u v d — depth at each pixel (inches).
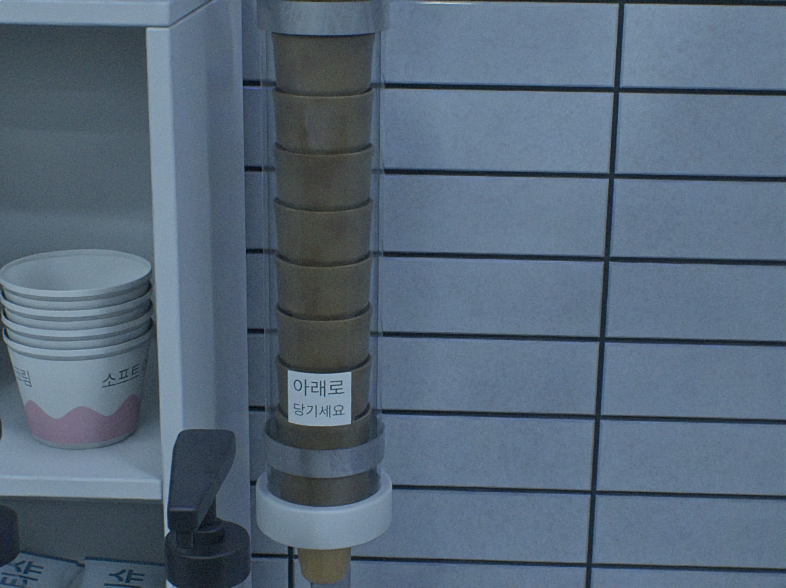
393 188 38.01
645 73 36.88
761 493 40.13
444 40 36.83
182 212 28.46
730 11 36.36
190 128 29.14
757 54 36.64
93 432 30.83
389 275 38.71
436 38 36.82
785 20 36.37
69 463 30.29
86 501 39.66
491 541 40.87
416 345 39.24
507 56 36.89
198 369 30.78
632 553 40.82
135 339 30.53
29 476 29.67
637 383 39.33
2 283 30.16
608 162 37.61
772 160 37.41
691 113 37.14
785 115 37.06
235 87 35.23
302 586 41.52
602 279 38.56
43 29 35.93
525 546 40.88
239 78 35.87
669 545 40.70
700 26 36.49
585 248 38.29
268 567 41.38
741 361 39.03
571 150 37.53
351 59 29.11
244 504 38.66
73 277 32.41
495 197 37.98
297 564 41.33
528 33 36.70
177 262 28.13
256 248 38.66
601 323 39.18
